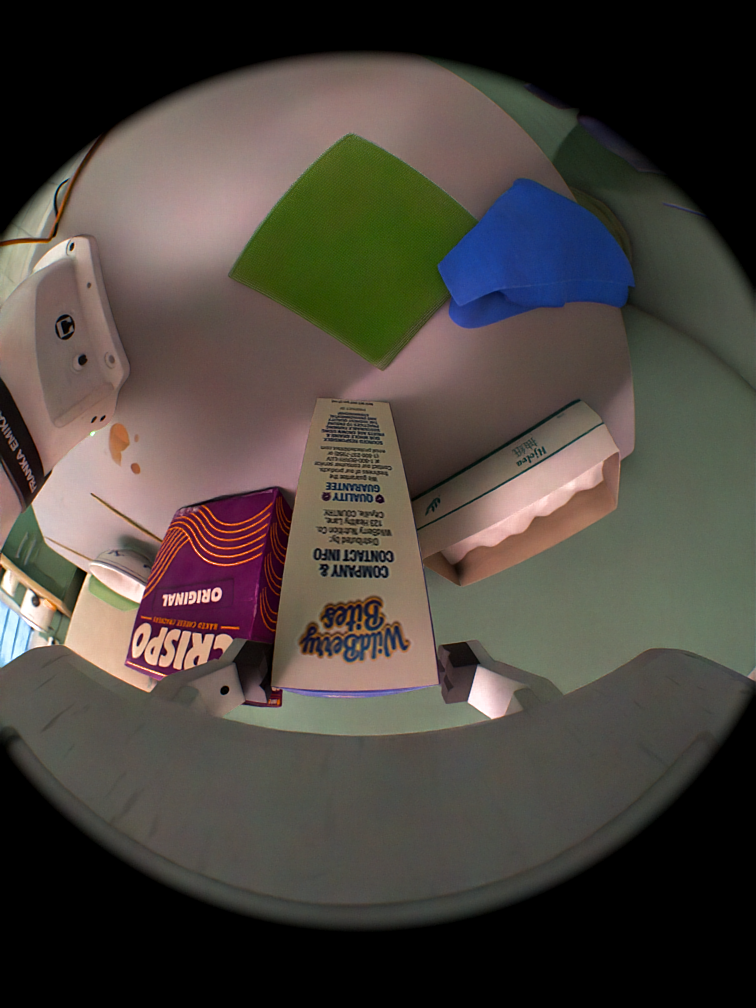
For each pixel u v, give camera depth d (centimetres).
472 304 13.7
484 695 6.5
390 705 32.7
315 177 8.3
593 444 17.7
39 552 72.1
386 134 5.9
